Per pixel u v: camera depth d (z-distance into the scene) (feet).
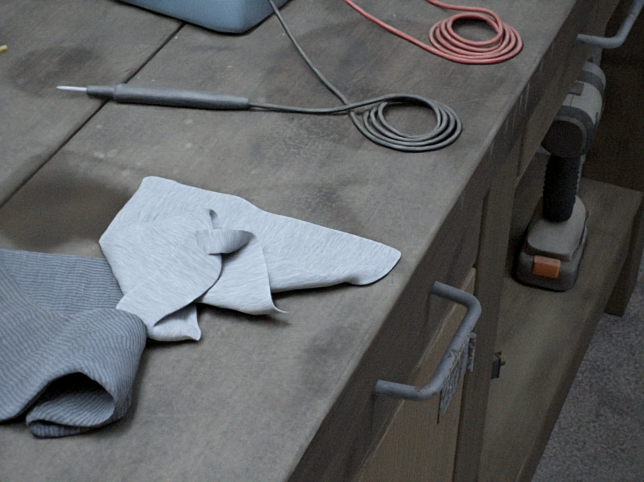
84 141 3.202
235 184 3.100
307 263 2.888
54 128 3.235
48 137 3.208
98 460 2.479
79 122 3.263
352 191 3.095
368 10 3.689
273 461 2.491
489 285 4.203
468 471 4.610
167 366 2.662
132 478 2.450
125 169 3.127
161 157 3.166
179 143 3.209
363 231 2.990
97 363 2.495
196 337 2.696
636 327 7.550
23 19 3.594
